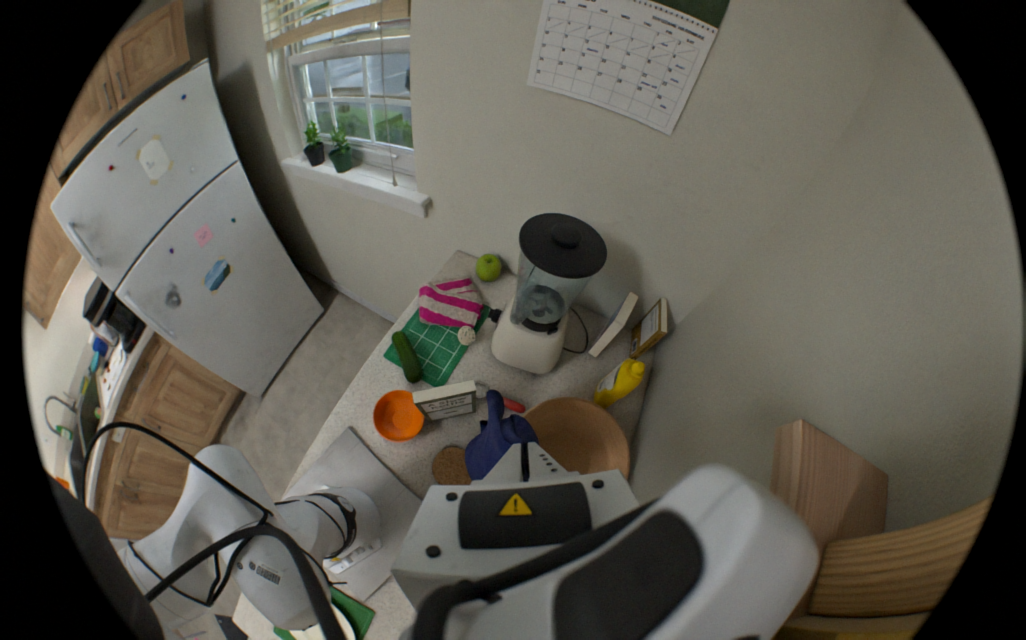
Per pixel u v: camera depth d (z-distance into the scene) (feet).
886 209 0.414
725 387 1.331
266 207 4.301
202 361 2.535
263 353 3.911
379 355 2.187
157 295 1.525
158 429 1.733
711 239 1.651
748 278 1.483
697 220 1.605
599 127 1.429
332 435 1.780
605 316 2.784
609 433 1.967
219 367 2.917
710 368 1.573
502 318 2.072
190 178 1.480
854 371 0.526
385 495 1.621
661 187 1.560
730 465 0.993
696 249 1.771
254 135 2.530
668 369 2.190
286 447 3.861
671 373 2.102
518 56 1.211
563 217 1.553
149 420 1.593
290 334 4.510
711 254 1.735
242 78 1.588
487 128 1.712
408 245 3.255
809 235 0.945
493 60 1.273
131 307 1.112
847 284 0.646
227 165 1.938
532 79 1.307
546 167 1.808
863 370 0.485
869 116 0.380
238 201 2.388
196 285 2.166
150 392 1.660
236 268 2.812
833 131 0.659
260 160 3.011
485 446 1.052
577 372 2.398
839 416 0.532
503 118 1.609
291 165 2.613
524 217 2.253
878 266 0.476
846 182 0.653
